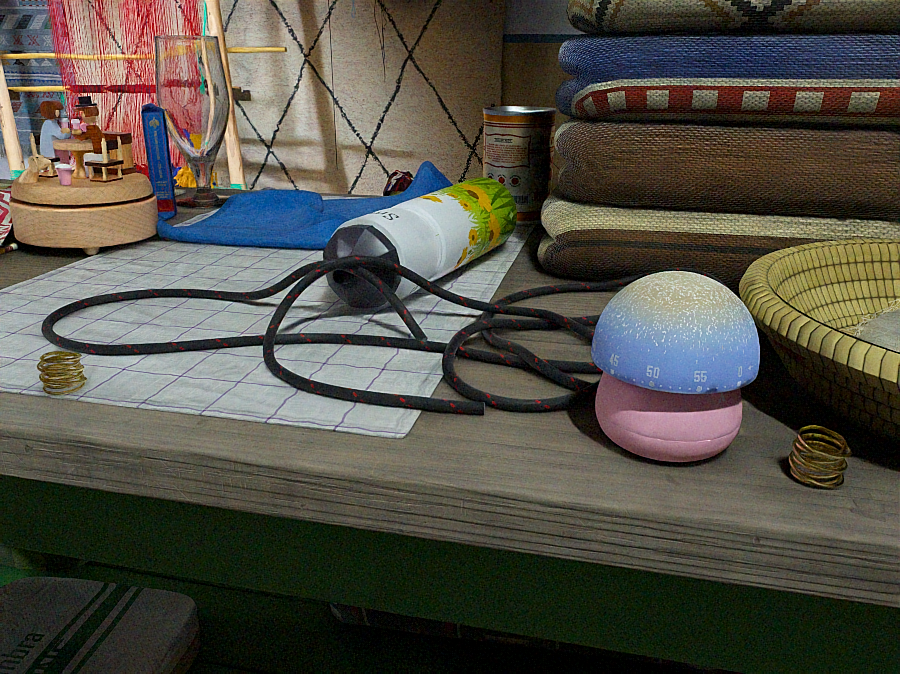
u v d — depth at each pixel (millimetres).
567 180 550
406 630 915
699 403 302
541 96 3348
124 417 359
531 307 513
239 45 3538
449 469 314
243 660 900
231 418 357
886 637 330
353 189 3665
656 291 304
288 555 395
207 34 3558
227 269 600
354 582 391
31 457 355
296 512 328
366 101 3502
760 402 374
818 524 277
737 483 304
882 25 466
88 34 3714
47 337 445
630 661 898
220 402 372
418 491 309
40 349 438
